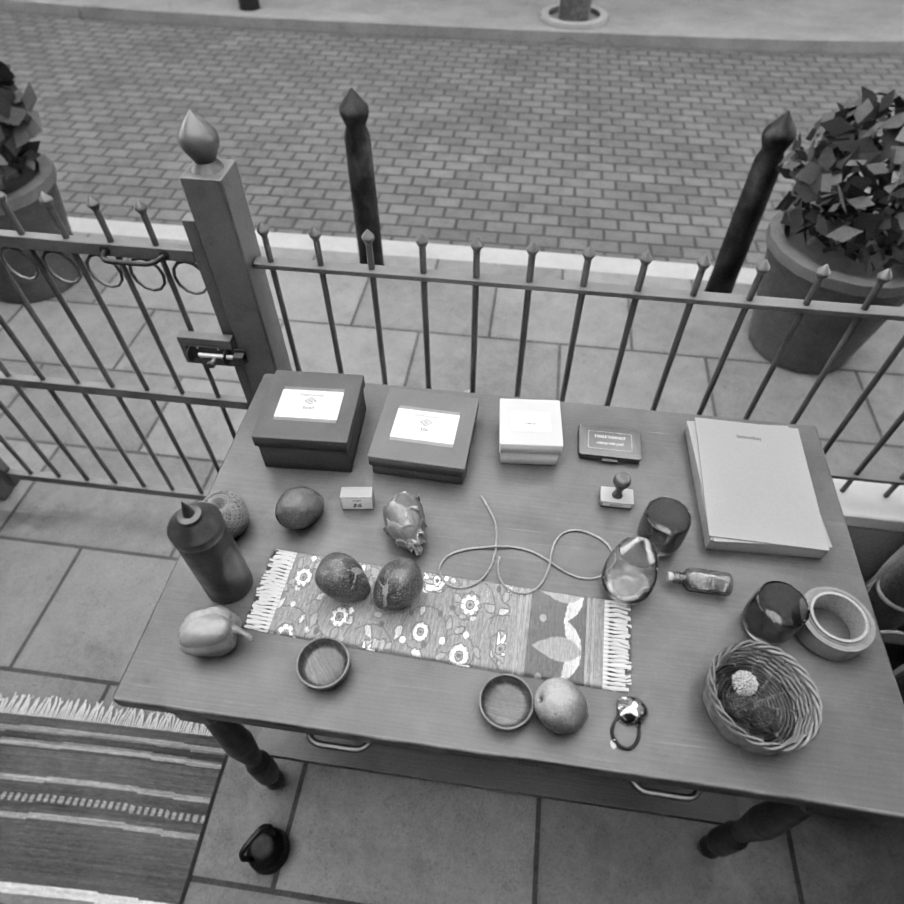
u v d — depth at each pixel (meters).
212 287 1.325
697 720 0.916
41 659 1.783
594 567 1.077
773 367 1.298
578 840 1.499
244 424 1.287
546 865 1.468
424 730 0.908
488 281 1.225
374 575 1.065
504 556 1.091
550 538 1.114
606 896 1.430
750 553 1.093
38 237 1.295
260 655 0.979
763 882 1.448
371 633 0.998
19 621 1.856
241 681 0.953
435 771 1.422
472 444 1.252
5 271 1.384
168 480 1.958
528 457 1.203
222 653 0.955
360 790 1.569
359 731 0.907
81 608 1.881
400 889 1.439
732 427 1.232
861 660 0.972
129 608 1.881
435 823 1.522
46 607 1.884
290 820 1.527
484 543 1.108
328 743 0.983
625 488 1.109
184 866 1.465
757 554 1.092
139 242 1.284
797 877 1.455
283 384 1.227
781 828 1.130
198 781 1.577
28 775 1.589
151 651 0.983
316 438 1.138
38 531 2.054
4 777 1.587
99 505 2.120
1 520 2.082
